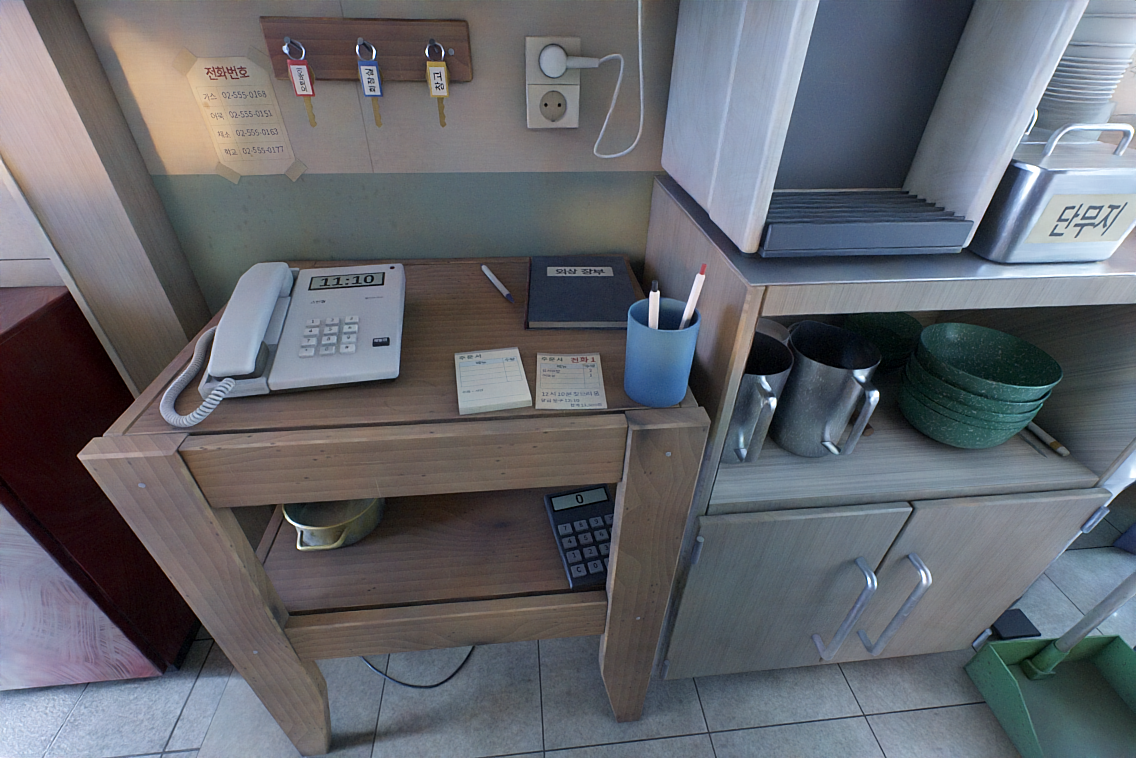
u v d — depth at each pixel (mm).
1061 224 514
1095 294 541
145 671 917
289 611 688
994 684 960
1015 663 1030
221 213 786
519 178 800
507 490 867
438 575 735
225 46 667
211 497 518
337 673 1001
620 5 684
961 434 728
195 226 794
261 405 533
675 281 724
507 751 901
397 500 845
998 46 482
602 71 727
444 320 684
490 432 506
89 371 797
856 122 560
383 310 617
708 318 605
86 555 777
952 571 809
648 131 779
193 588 592
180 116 708
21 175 655
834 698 980
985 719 956
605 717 947
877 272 519
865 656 958
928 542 754
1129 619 1121
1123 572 1216
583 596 712
